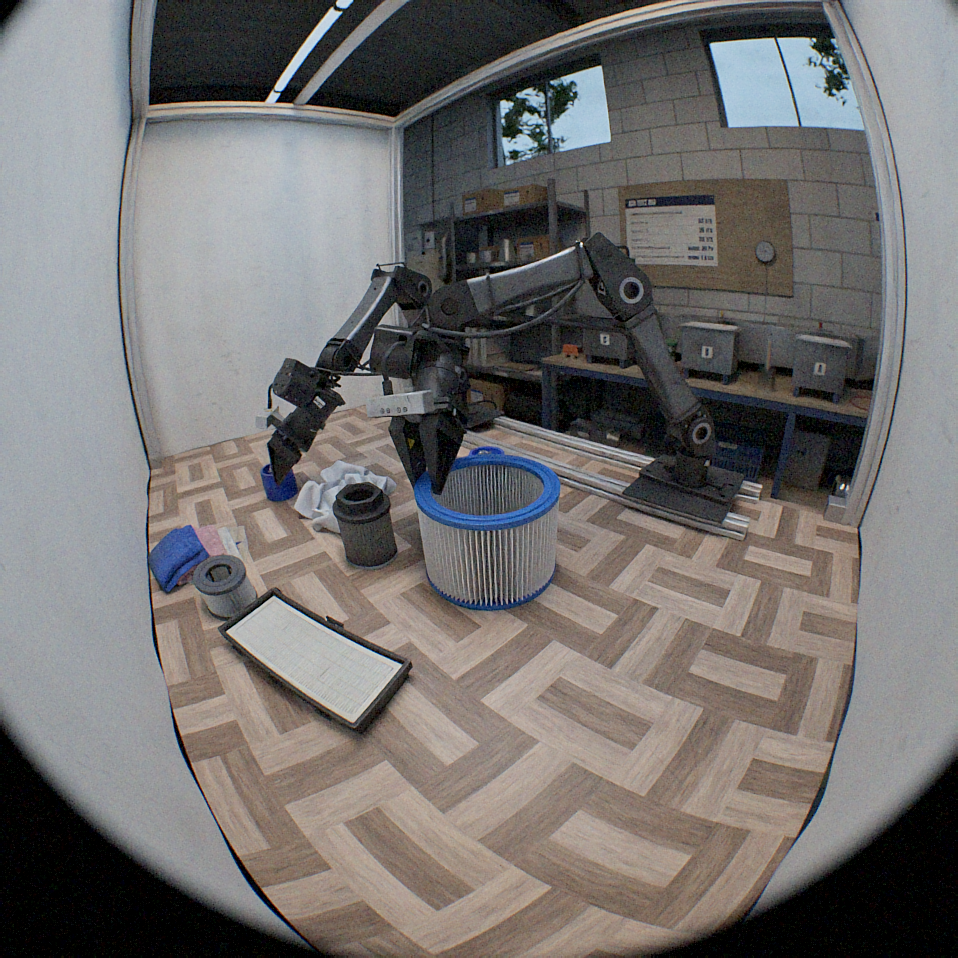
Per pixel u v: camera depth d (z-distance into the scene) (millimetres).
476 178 3244
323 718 256
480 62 2882
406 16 2074
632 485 660
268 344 1046
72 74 125
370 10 1891
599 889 71
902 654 119
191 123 710
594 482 701
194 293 856
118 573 274
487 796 186
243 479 758
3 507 83
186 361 864
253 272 975
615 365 2028
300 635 348
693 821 119
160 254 756
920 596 140
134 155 592
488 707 291
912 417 297
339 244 1157
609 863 98
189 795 92
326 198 1089
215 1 1188
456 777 206
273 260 1010
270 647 320
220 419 961
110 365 513
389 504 530
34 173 127
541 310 3052
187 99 2160
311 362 1154
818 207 1470
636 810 150
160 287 775
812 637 276
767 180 1638
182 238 794
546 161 2706
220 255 887
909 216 285
